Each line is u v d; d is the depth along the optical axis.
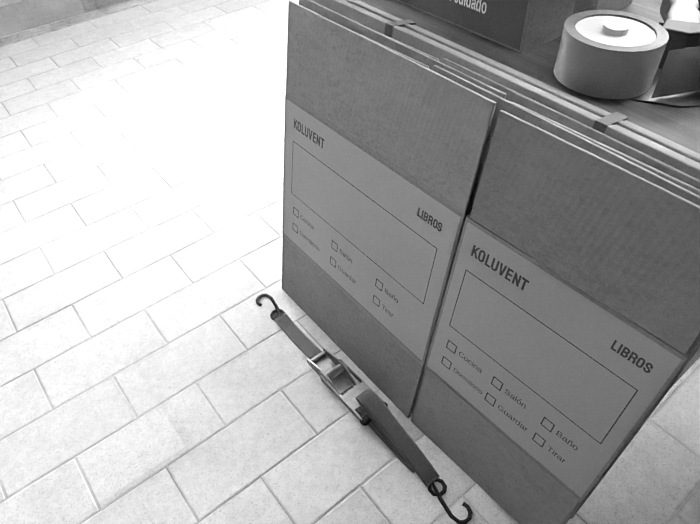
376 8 0.692
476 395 0.697
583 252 0.506
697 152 0.476
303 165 0.821
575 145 0.486
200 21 1.919
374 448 0.812
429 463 0.777
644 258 0.464
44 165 1.339
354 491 0.768
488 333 0.639
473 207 0.586
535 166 0.511
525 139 0.509
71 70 1.690
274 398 0.875
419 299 0.714
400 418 0.844
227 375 0.907
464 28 0.659
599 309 0.515
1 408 0.874
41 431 0.844
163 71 1.664
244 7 1.994
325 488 0.773
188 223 1.173
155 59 1.722
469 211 0.613
